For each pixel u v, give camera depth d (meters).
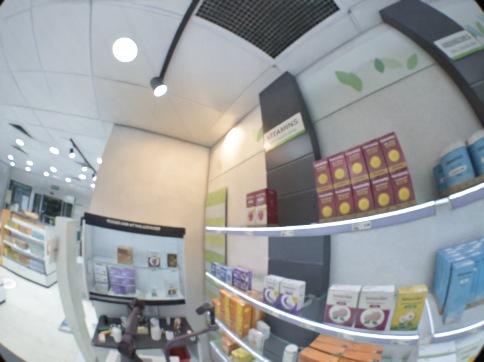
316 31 0.473
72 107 0.750
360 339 0.133
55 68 0.310
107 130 1.250
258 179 0.985
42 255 0.899
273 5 0.372
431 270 0.137
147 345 0.496
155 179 1.358
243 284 0.574
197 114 1.244
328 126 0.611
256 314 0.560
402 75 0.261
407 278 0.204
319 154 0.625
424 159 0.237
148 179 1.315
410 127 0.279
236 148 1.285
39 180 2.458
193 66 0.764
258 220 0.595
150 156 1.374
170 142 1.542
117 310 0.715
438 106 0.157
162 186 1.386
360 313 0.183
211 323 0.533
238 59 0.736
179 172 1.530
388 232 0.324
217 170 1.520
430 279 0.127
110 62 0.546
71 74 0.452
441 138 0.169
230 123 1.390
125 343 0.268
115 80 0.726
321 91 0.644
